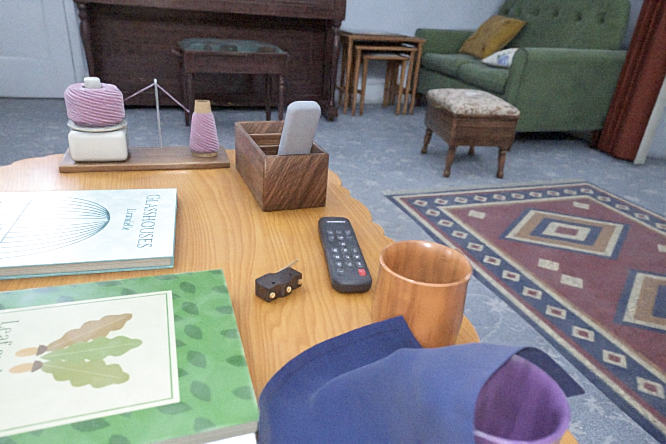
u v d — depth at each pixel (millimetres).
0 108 3028
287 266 571
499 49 3546
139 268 561
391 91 3747
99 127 814
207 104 873
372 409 355
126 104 3153
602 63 2855
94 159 826
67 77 3316
